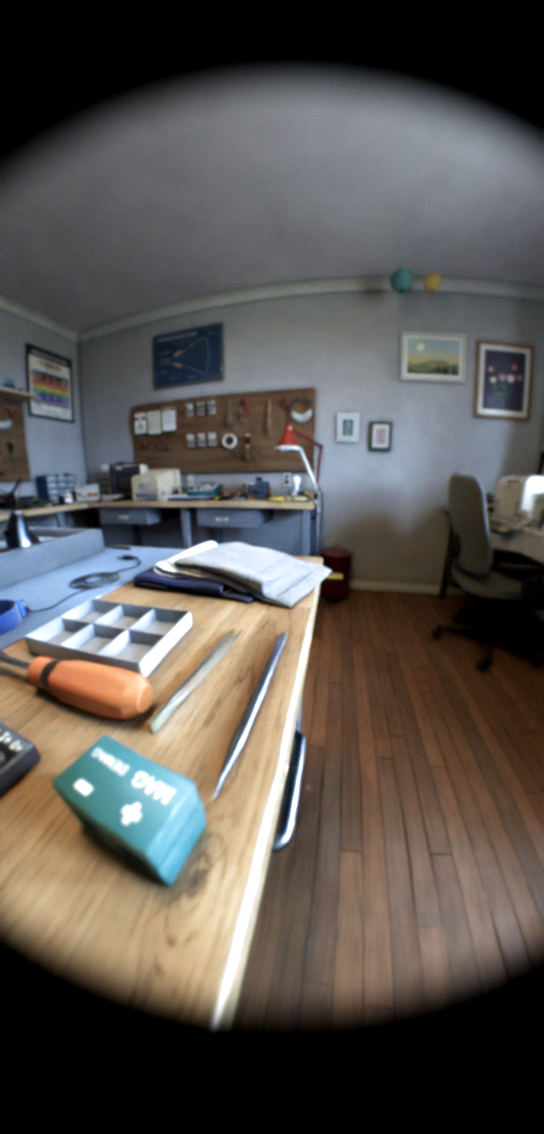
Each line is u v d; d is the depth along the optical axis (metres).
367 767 0.759
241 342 1.863
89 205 0.862
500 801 0.594
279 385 1.907
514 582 1.159
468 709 0.955
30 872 0.062
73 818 0.085
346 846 0.538
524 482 1.096
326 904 0.417
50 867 0.065
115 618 0.253
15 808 0.082
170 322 1.903
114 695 0.135
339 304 1.669
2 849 0.066
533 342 1.475
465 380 1.655
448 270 1.368
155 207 0.954
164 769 0.088
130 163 0.706
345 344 1.744
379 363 1.739
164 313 1.876
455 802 0.617
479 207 0.883
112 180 0.765
